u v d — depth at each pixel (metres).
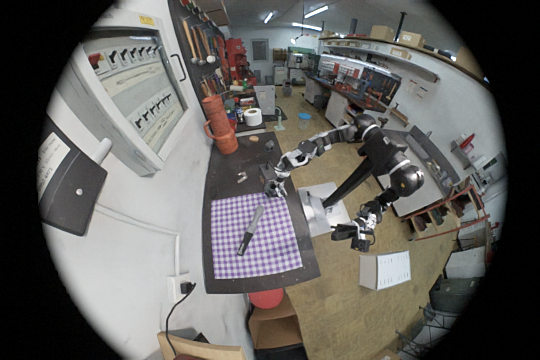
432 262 0.621
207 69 0.666
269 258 0.418
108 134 0.092
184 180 0.440
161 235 0.245
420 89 0.651
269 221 0.510
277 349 0.303
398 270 0.602
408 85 0.801
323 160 1.834
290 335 0.409
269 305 0.538
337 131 0.441
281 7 1.085
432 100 0.550
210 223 0.498
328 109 2.341
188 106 0.358
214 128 0.590
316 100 2.805
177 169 0.399
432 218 0.667
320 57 2.394
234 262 0.404
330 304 0.734
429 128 0.735
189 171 0.492
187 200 0.437
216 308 0.325
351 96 1.615
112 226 0.104
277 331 0.470
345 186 0.593
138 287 0.101
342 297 0.759
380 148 0.311
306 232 0.478
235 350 0.080
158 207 0.265
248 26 2.296
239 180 0.621
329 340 0.461
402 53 0.539
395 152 0.265
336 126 2.259
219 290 0.329
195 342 0.078
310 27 2.124
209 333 0.192
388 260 0.693
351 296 0.746
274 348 0.315
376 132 0.314
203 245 0.436
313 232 0.805
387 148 0.282
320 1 0.680
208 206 0.547
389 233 1.091
